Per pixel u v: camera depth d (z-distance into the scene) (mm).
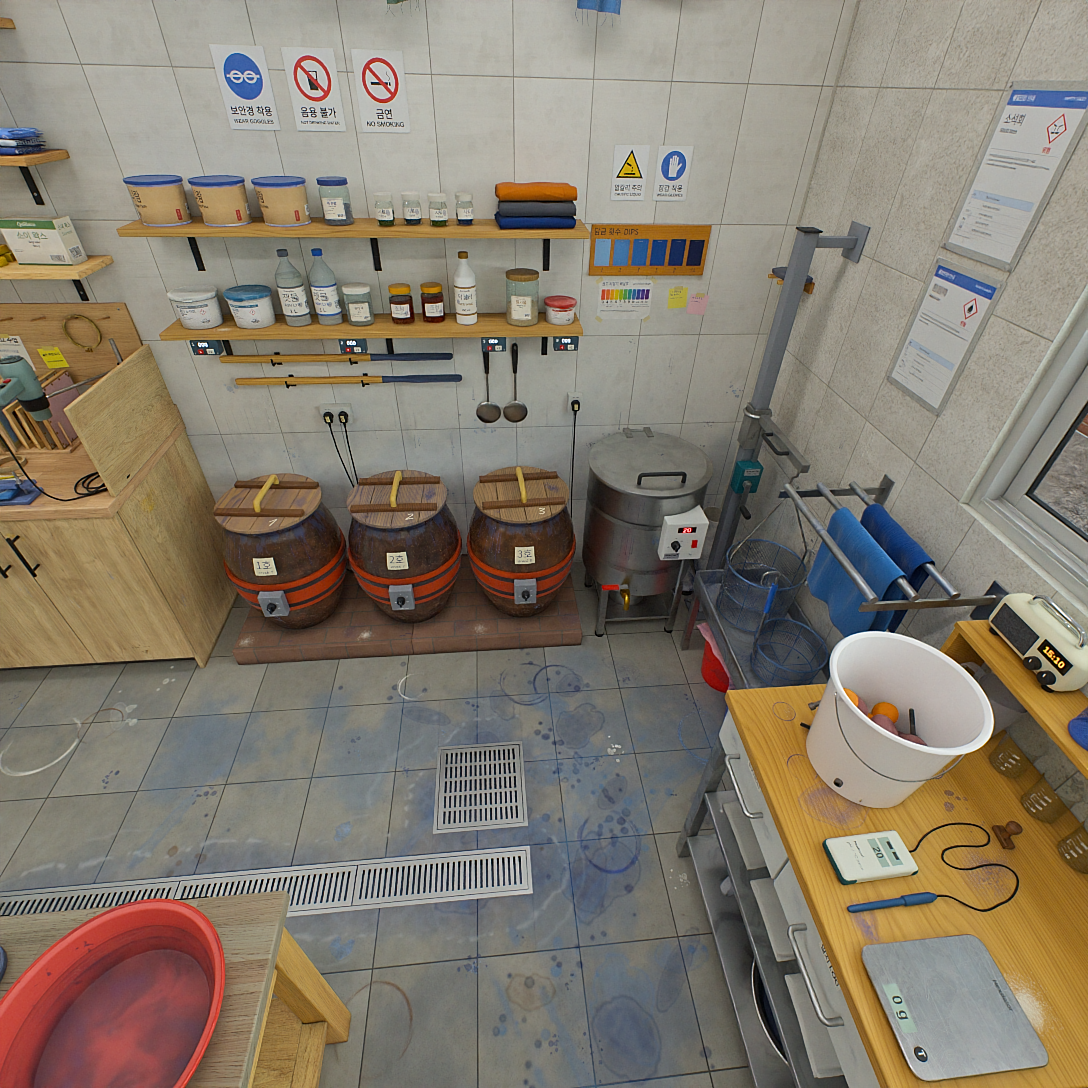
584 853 1894
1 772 2064
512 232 1835
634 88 1799
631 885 1821
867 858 1058
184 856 1858
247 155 1814
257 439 2430
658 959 1669
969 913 1016
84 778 2054
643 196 1988
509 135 1845
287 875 1821
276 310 2113
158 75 1675
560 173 1924
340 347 2011
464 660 2509
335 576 2392
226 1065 883
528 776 2098
